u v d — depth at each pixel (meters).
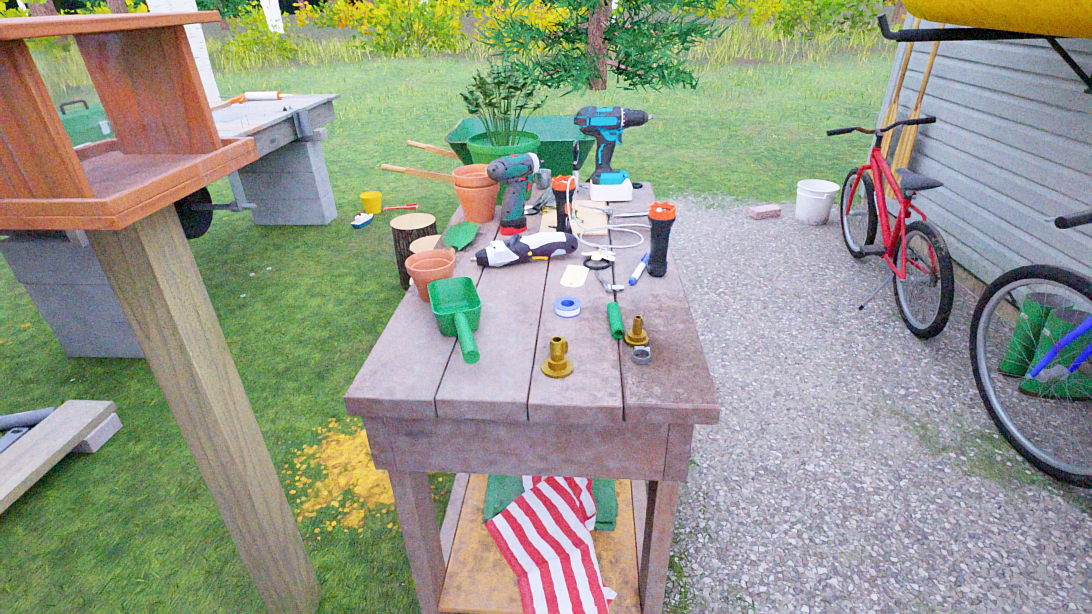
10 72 0.620
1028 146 2.363
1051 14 1.401
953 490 1.677
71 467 1.865
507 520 1.348
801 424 1.947
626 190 1.496
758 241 3.341
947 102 2.916
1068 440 1.844
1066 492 1.659
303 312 2.742
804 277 2.916
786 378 2.176
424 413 0.815
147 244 0.851
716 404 0.773
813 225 3.536
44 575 1.514
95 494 1.759
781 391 2.107
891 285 2.813
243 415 1.096
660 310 1.003
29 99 0.634
